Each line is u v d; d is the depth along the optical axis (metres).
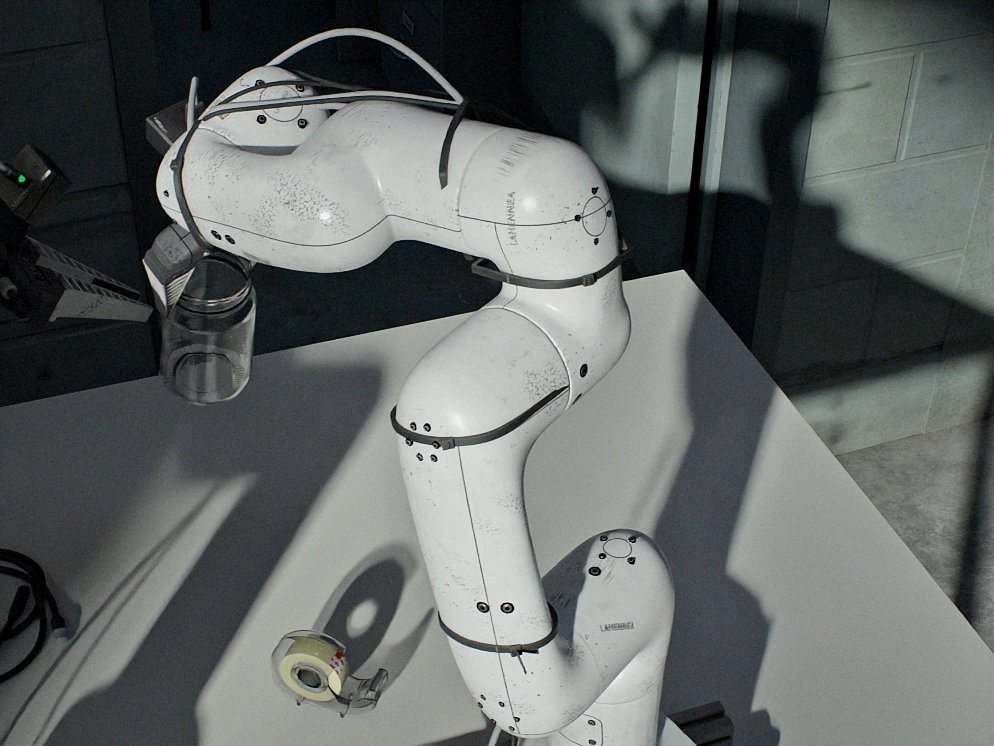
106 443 1.606
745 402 1.671
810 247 2.499
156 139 1.124
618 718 1.082
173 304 1.204
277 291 3.217
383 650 1.388
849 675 1.370
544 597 0.931
